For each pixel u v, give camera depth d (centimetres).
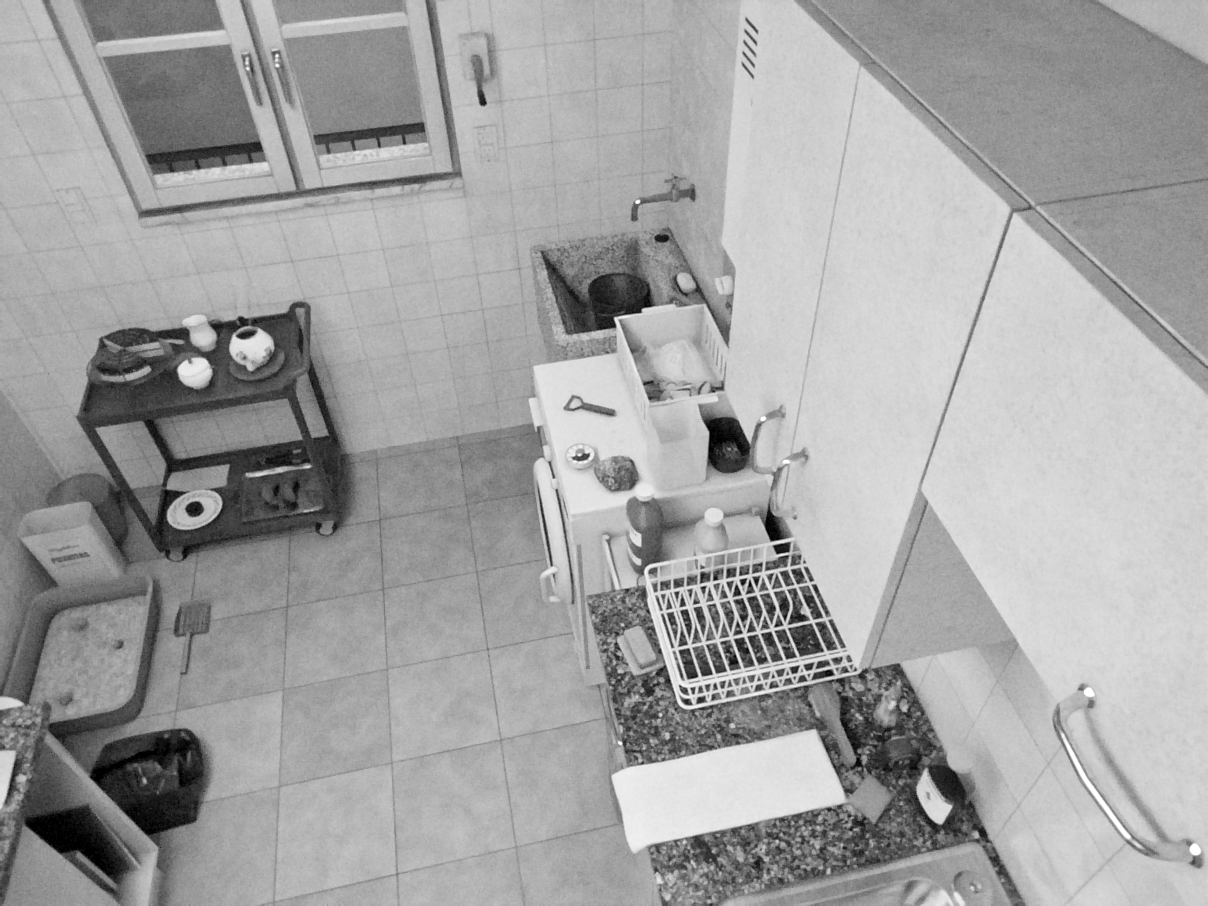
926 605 113.2
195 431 338.1
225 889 244.5
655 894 200.2
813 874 156.4
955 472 87.2
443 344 333.8
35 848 178.2
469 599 309.6
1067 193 72.8
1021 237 71.1
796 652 184.9
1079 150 77.8
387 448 363.2
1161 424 59.9
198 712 282.2
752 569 203.0
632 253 314.2
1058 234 69.0
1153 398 60.2
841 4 103.6
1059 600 74.3
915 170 85.1
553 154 290.3
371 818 256.9
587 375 260.1
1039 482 74.2
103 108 250.5
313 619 305.6
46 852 181.8
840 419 112.7
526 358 346.7
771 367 135.2
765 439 144.0
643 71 277.5
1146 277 64.4
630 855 247.6
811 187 109.5
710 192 259.7
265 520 320.2
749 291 139.4
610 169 298.3
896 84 88.7
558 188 299.1
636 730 176.2
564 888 242.1
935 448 90.3
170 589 316.3
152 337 279.1
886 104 88.3
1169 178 74.0
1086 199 72.1
